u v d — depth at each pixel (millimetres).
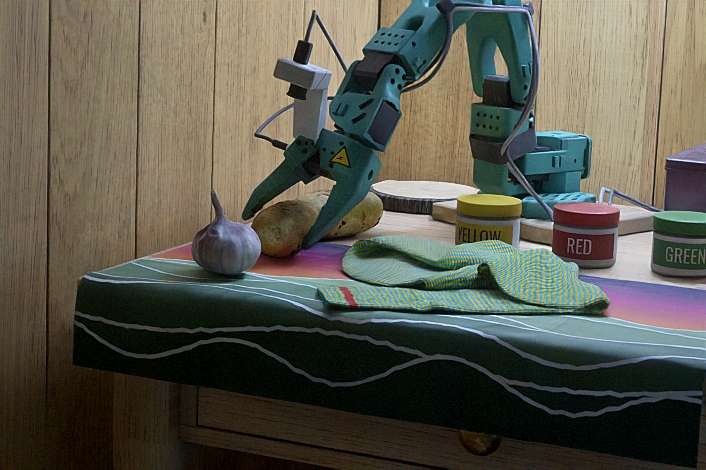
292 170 1553
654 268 1552
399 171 2027
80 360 1441
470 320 1349
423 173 2015
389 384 1332
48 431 1494
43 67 1429
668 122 1892
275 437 1435
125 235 1570
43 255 1459
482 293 1419
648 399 1252
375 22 2003
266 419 1436
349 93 1567
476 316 1363
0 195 1396
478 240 1580
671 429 1248
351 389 1344
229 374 1387
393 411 1334
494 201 1588
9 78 1390
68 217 1485
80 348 1440
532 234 1668
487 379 1300
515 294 1400
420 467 1388
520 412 1291
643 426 1256
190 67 1641
